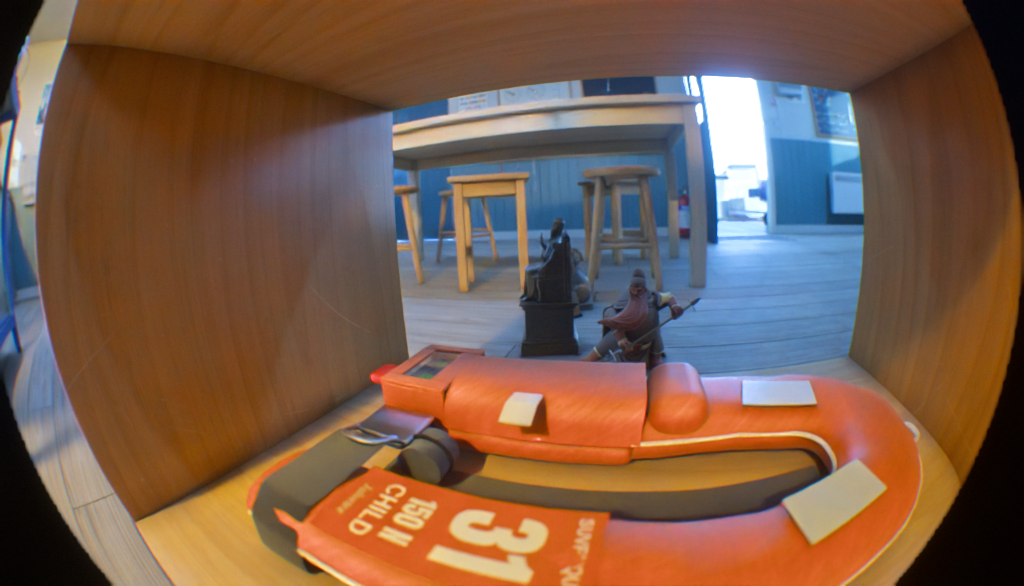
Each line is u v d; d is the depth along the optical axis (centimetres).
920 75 12.1
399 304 53.2
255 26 19.3
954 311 10.1
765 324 77.7
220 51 20.7
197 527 12.6
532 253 268.6
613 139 207.8
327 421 34.5
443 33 28.1
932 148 13.4
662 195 340.7
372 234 47.7
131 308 15.6
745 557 8.9
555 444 26.9
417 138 161.3
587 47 32.2
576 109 138.0
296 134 34.1
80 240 10.9
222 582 8.5
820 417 18.1
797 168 285.6
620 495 22.1
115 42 10.3
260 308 29.5
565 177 370.4
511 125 147.1
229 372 24.8
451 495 17.5
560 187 373.2
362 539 12.9
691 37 27.1
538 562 12.0
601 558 11.8
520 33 29.2
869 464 9.4
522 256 147.8
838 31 16.7
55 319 7.5
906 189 19.9
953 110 7.9
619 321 64.3
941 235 13.4
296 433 31.0
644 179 129.2
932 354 12.9
